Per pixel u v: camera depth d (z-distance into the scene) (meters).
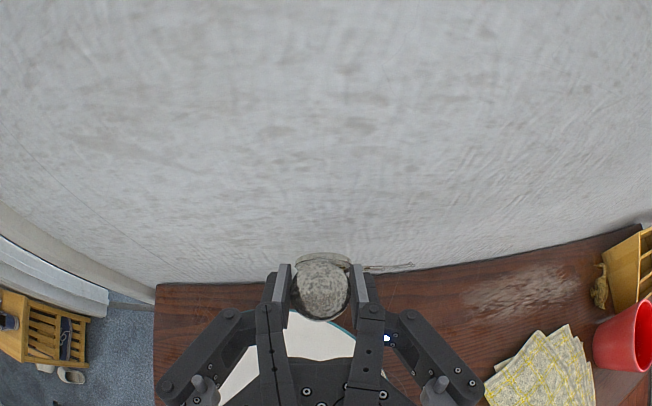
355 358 0.096
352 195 0.148
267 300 0.140
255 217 0.161
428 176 0.136
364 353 0.099
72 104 0.066
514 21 0.058
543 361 0.230
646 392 0.625
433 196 0.157
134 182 0.115
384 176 0.134
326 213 0.165
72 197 0.117
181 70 0.069
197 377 0.086
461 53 0.071
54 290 0.662
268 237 0.191
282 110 0.091
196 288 0.295
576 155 0.123
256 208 0.152
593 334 0.256
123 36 0.052
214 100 0.082
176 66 0.067
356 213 0.168
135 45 0.056
